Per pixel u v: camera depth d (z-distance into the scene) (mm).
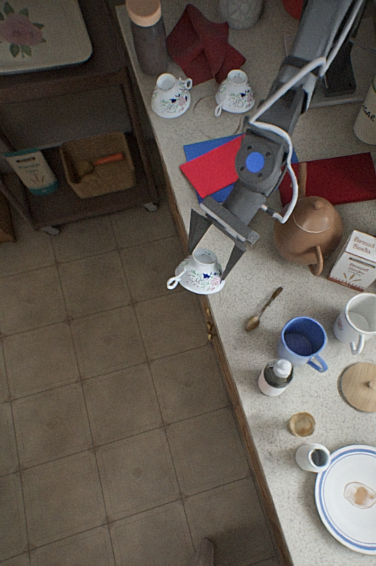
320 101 971
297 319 723
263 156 552
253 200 635
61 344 1749
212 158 928
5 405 1669
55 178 1801
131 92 1317
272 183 597
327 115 972
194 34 1043
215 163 923
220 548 1507
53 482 1578
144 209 1958
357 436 745
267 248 865
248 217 653
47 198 1825
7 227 1841
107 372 1710
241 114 974
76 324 1777
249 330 802
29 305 1804
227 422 1646
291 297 830
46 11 1322
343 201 889
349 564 682
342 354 793
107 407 1665
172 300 1813
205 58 1022
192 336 1760
